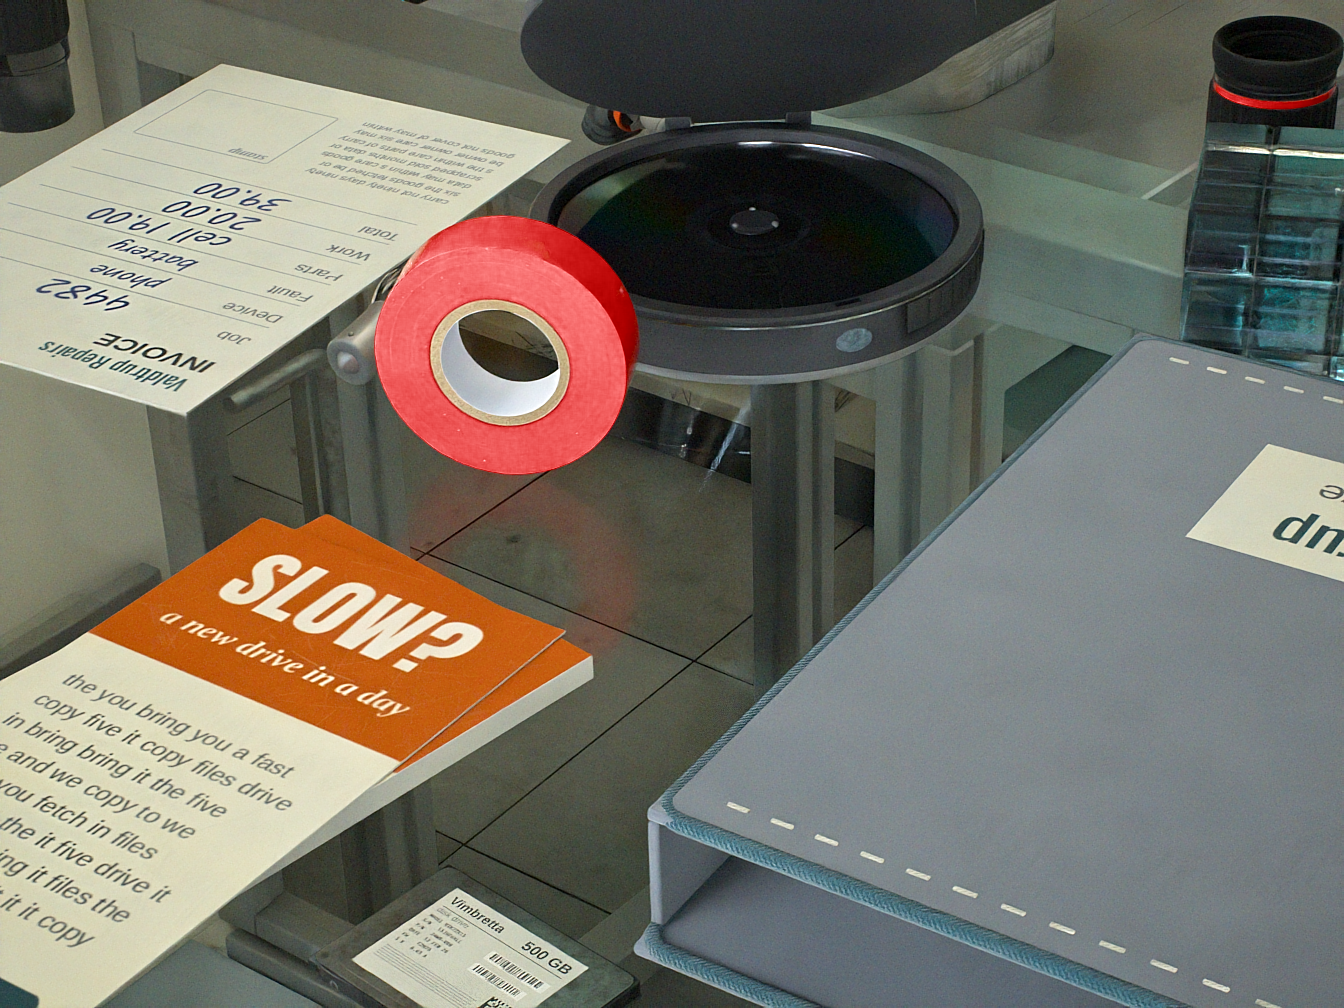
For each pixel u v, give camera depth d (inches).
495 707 25.67
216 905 23.31
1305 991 20.57
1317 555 25.58
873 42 33.06
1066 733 23.34
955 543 25.92
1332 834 22.13
